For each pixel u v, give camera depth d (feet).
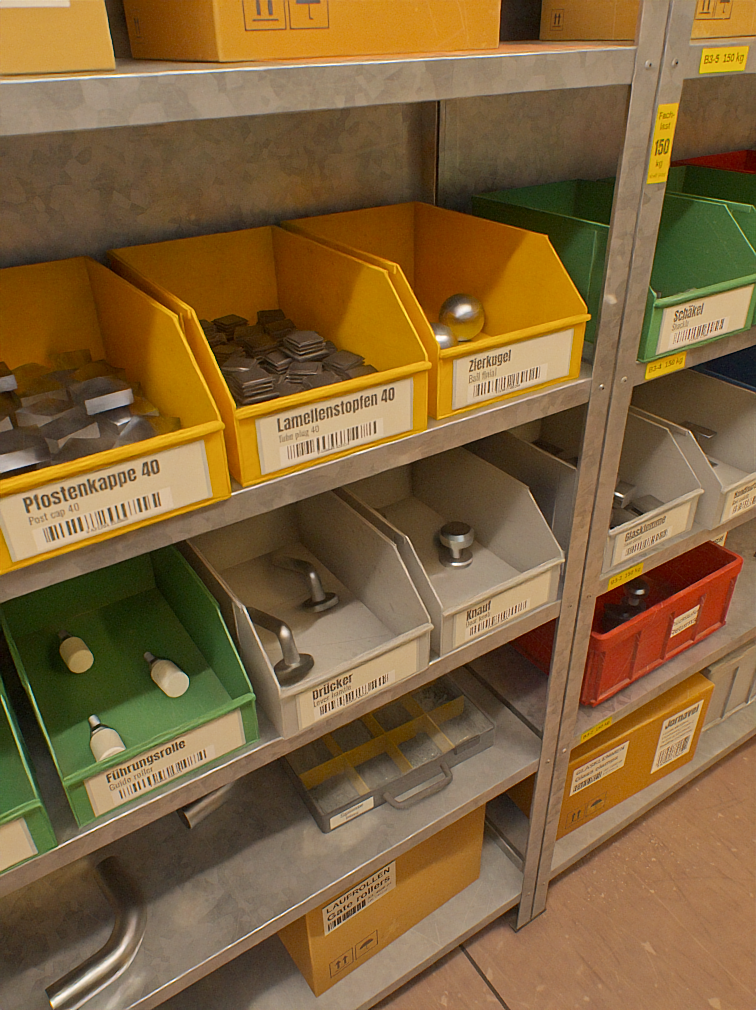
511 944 5.013
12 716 2.632
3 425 2.444
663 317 3.034
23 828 2.438
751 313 3.356
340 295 2.864
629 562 3.824
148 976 3.269
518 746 4.258
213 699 3.092
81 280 2.874
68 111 1.646
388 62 1.986
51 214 2.879
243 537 3.816
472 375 2.691
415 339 2.515
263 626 3.268
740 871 5.401
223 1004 4.353
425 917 4.735
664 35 2.448
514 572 3.757
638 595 5.035
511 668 4.774
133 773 2.632
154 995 3.221
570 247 3.250
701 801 5.891
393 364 2.683
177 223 3.145
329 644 3.351
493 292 3.276
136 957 3.338
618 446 3.282
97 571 3.514
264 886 3.600
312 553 3.922
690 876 5.379
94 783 2.555
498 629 3.426
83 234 2.970
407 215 3.581
